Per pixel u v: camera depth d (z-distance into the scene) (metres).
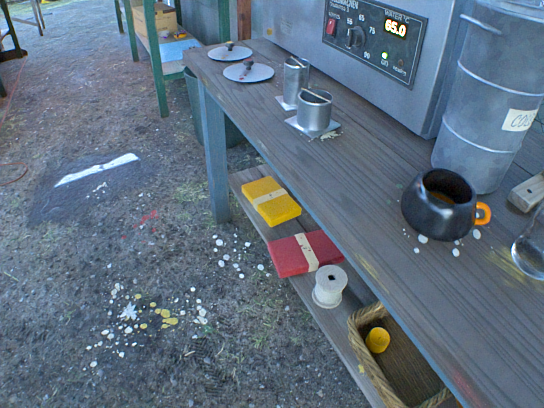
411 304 0.392
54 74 2.979
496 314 0.371
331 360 1.045
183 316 1.172
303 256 1.070
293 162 0.606
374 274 0.451
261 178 1.359
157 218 1.532
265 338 1.110
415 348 0.847
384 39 0.636
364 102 0.785
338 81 0.827
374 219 0.501
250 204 1.299
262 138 0.677
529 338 0.342
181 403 0.945
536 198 0.495
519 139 0.466
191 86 1.705
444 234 0.442
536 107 0.431
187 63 1.056
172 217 1.536
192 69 1.019
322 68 0.869
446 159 0.548
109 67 2.998
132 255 1.373
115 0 3.633
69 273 1.297
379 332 0.859
